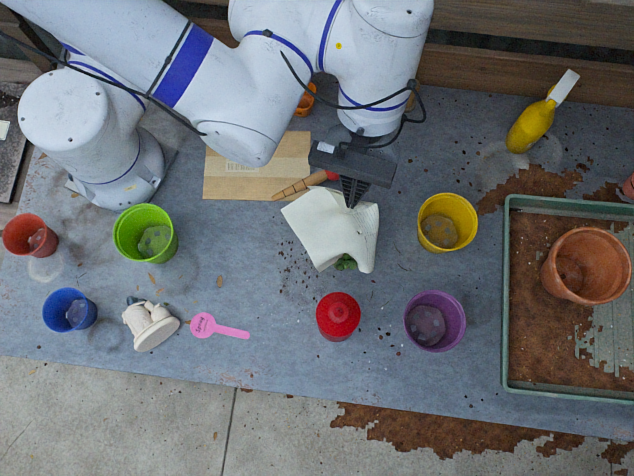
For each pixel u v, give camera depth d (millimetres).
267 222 1186
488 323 1129
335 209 1005
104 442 1892
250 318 1136
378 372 1107
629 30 1032
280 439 1890
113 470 1870
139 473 1867
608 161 1213
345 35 649
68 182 1197
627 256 1019
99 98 931
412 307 1112
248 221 1187
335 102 1254
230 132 621
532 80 1185
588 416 1083
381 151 808
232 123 620
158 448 1886
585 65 1115
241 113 624
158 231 1183
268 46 643
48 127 919
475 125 1237
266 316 1136
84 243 1178
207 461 1875
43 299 1149
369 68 658
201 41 605
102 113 928
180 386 1936
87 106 928
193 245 1175
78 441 1894
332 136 825
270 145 650
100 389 1936
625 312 1128
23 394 1934
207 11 1328
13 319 1139
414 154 1221
